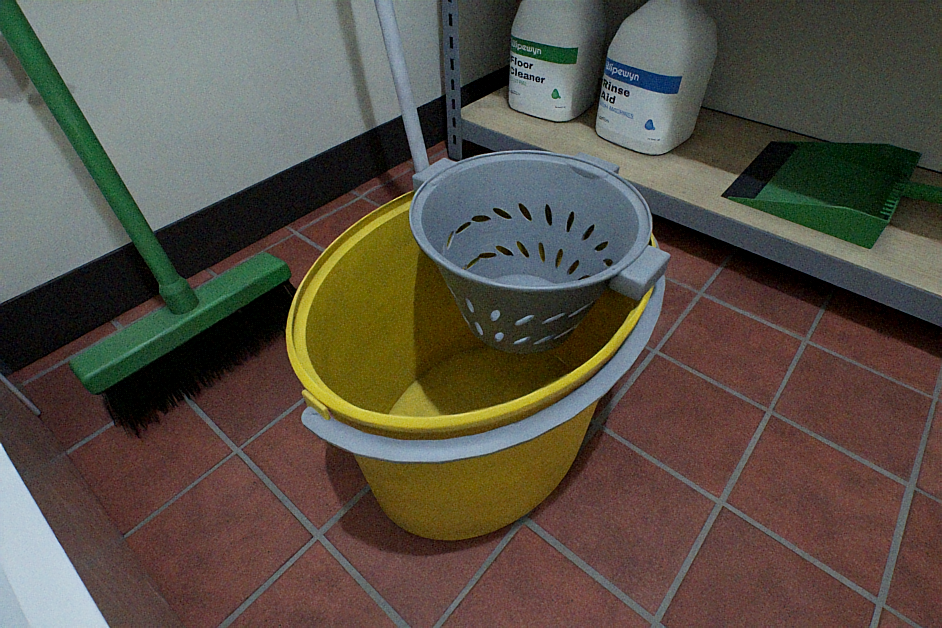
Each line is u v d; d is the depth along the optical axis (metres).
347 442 0.356
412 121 0.763
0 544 0.318
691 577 0.524
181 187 0.788
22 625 0.473
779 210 0.786
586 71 0.985
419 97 1.081
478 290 0.439
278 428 0.653
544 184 0.565
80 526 0.405
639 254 0.431
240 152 0.835
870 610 0.501
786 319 0.778
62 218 0.687
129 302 0.801
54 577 0.304
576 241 0.569
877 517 0.566
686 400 0.677
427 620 0.500
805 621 0.495
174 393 0.665
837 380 0.697
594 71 1.014
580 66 0.962
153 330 0.621
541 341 0.510
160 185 0.763
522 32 0.957
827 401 0.673
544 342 0.511
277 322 0.732
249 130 0.830
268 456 0.625
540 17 0.928
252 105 0.815
